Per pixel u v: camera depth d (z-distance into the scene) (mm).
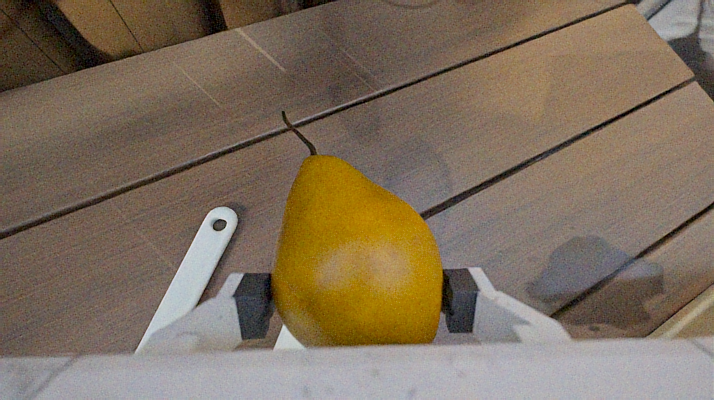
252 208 206
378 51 260
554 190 242
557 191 242
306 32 255
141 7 221
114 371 72
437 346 79
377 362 73
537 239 228
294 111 232
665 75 296
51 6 228
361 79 249
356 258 98
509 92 265
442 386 68
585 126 265
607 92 280
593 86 280
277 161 218
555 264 224
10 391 67
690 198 258
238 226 201
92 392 67
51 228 186
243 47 243
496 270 217
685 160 269
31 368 73
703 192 261
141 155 207
